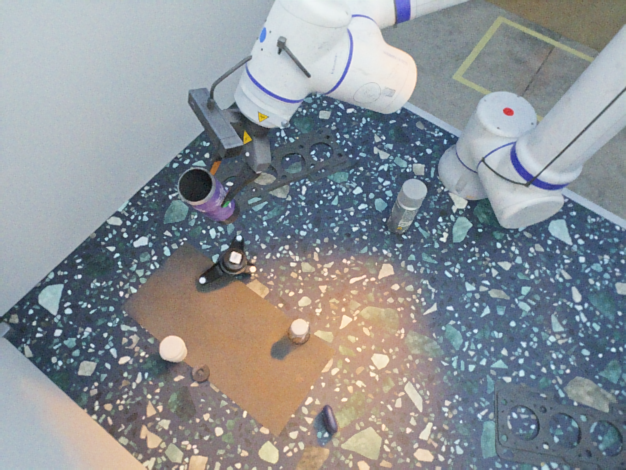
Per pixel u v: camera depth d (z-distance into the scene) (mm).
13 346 1108
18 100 857
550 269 1266
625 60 760
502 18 2815
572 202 1371
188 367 1105
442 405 1088
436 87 2524
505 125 1131
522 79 2579
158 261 1230
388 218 1287
